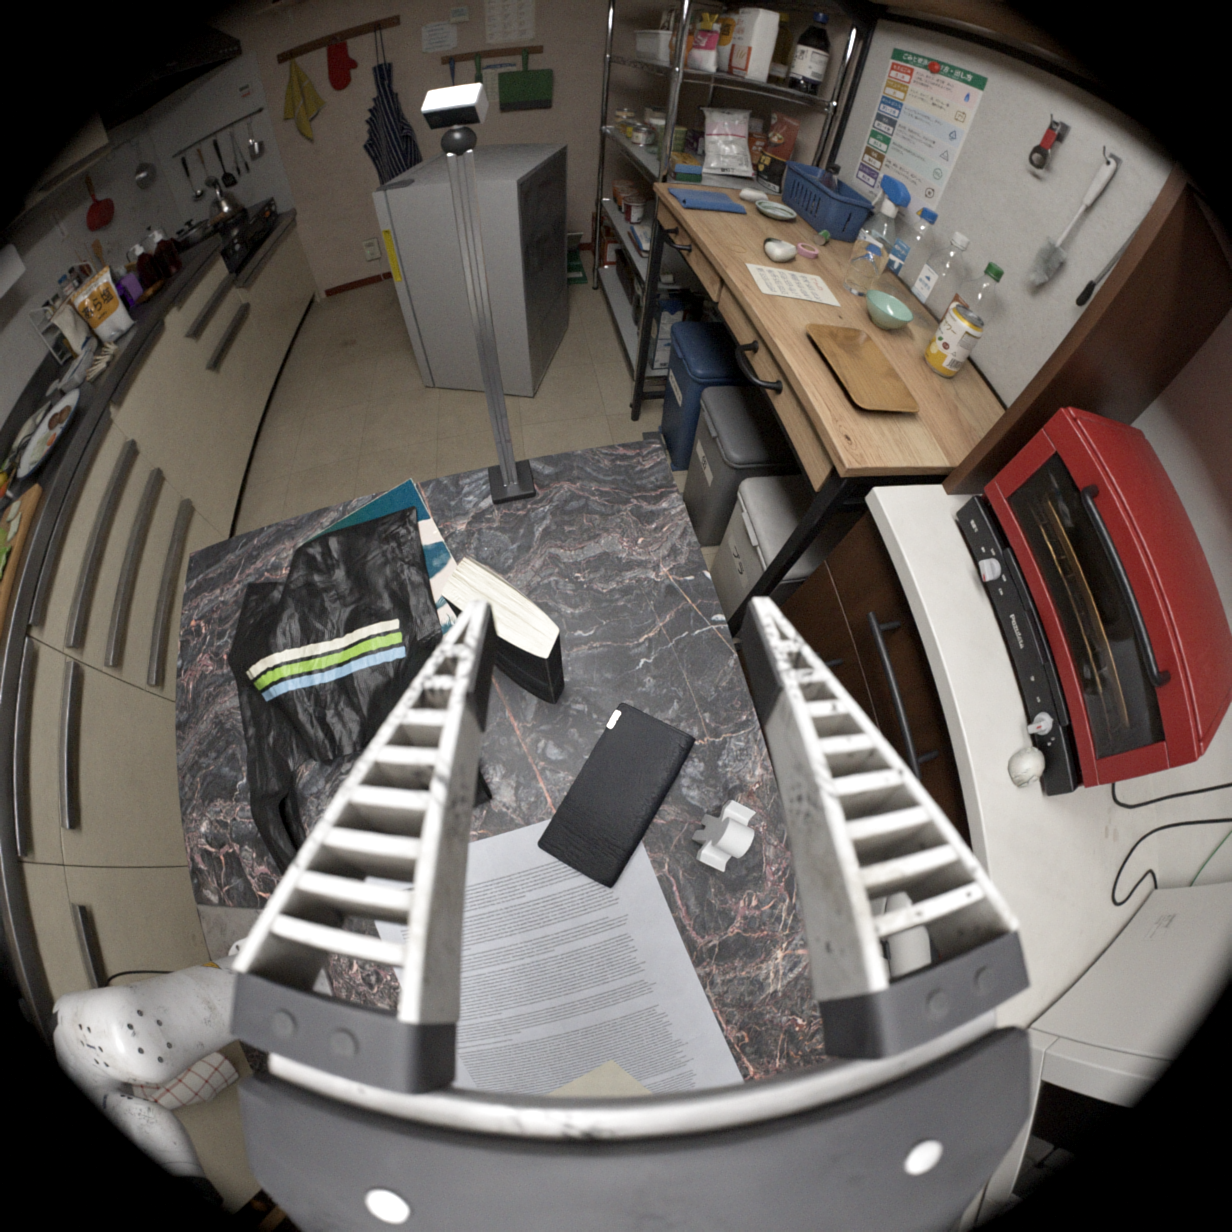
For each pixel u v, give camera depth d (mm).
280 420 1603
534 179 962
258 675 479
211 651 531
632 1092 360
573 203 1874
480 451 1556
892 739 538
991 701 399
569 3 787
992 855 336
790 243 739
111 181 505
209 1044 188
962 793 405
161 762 801
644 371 1426
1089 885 309
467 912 445
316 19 501
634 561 620
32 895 246
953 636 425
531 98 1228
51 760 427
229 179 1065
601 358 1772
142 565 834
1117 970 206
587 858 466
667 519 647
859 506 602
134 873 571
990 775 368
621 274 1757
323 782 485
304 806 471
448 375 1590
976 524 439
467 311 1307
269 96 773
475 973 416
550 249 1305
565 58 1078
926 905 55
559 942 440
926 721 470
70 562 561
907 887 71
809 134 789
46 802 380
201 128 714
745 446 1041
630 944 443
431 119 196
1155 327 194
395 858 64
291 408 1629
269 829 434
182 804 442
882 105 502
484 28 847
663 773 500
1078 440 275
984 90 268
